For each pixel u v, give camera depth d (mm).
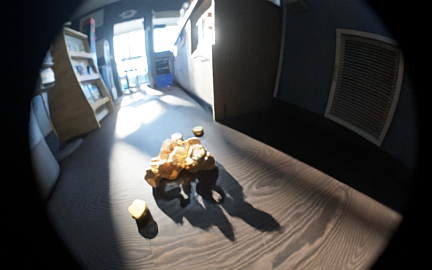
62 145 427
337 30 319
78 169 351
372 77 278
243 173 417
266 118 826
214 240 226
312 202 287
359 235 137
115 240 170
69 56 340
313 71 613
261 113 909
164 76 2461
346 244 138
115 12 1257
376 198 201
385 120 254
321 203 276
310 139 587
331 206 256
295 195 320
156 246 194
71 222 133
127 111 1145
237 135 638
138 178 380
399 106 177
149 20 1897
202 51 687
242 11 505
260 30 617
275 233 231
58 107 437
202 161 386
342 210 231
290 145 549
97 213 215
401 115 173
